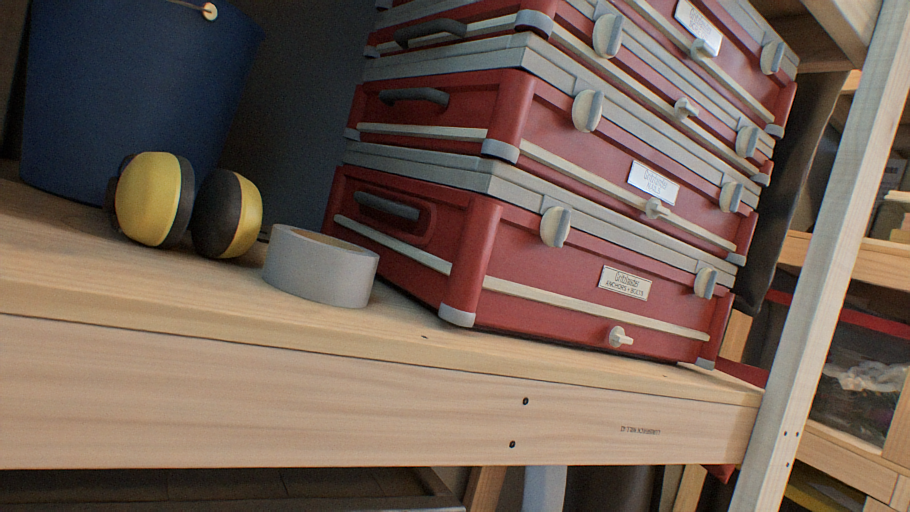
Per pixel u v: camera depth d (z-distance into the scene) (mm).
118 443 348
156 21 570
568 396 584
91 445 339
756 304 915
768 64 757
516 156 536
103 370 335
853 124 801
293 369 404
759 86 789
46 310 312
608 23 565
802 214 2095
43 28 566
